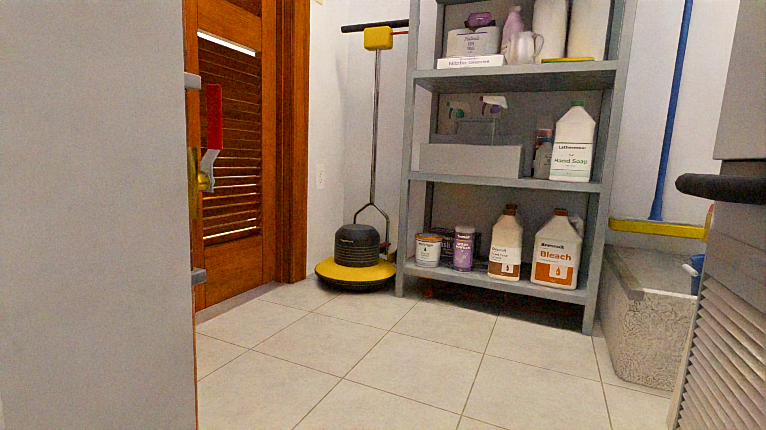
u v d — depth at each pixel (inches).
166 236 11.63
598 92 57.87
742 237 21.93
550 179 51.23
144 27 10.38
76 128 9.16
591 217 59.20
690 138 54.05
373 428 30.99
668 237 56.53
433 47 67.08
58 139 8.85
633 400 36.28
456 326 50.62
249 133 56.38
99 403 10.32
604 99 56.60
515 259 53.71
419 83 58.63
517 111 62.81
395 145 72.20
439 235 60.82
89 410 10.10
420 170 57.28
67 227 9.20
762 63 20.73
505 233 53.70
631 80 56.02
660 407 35.41
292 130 60.37
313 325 49.01
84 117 9.29
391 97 71.36
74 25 8.91
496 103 53.61
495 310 56.65
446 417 32.71
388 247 68.65
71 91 8.99
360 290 62.46
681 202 55.37
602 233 47.48
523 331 50.03
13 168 8.16
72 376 9.64
